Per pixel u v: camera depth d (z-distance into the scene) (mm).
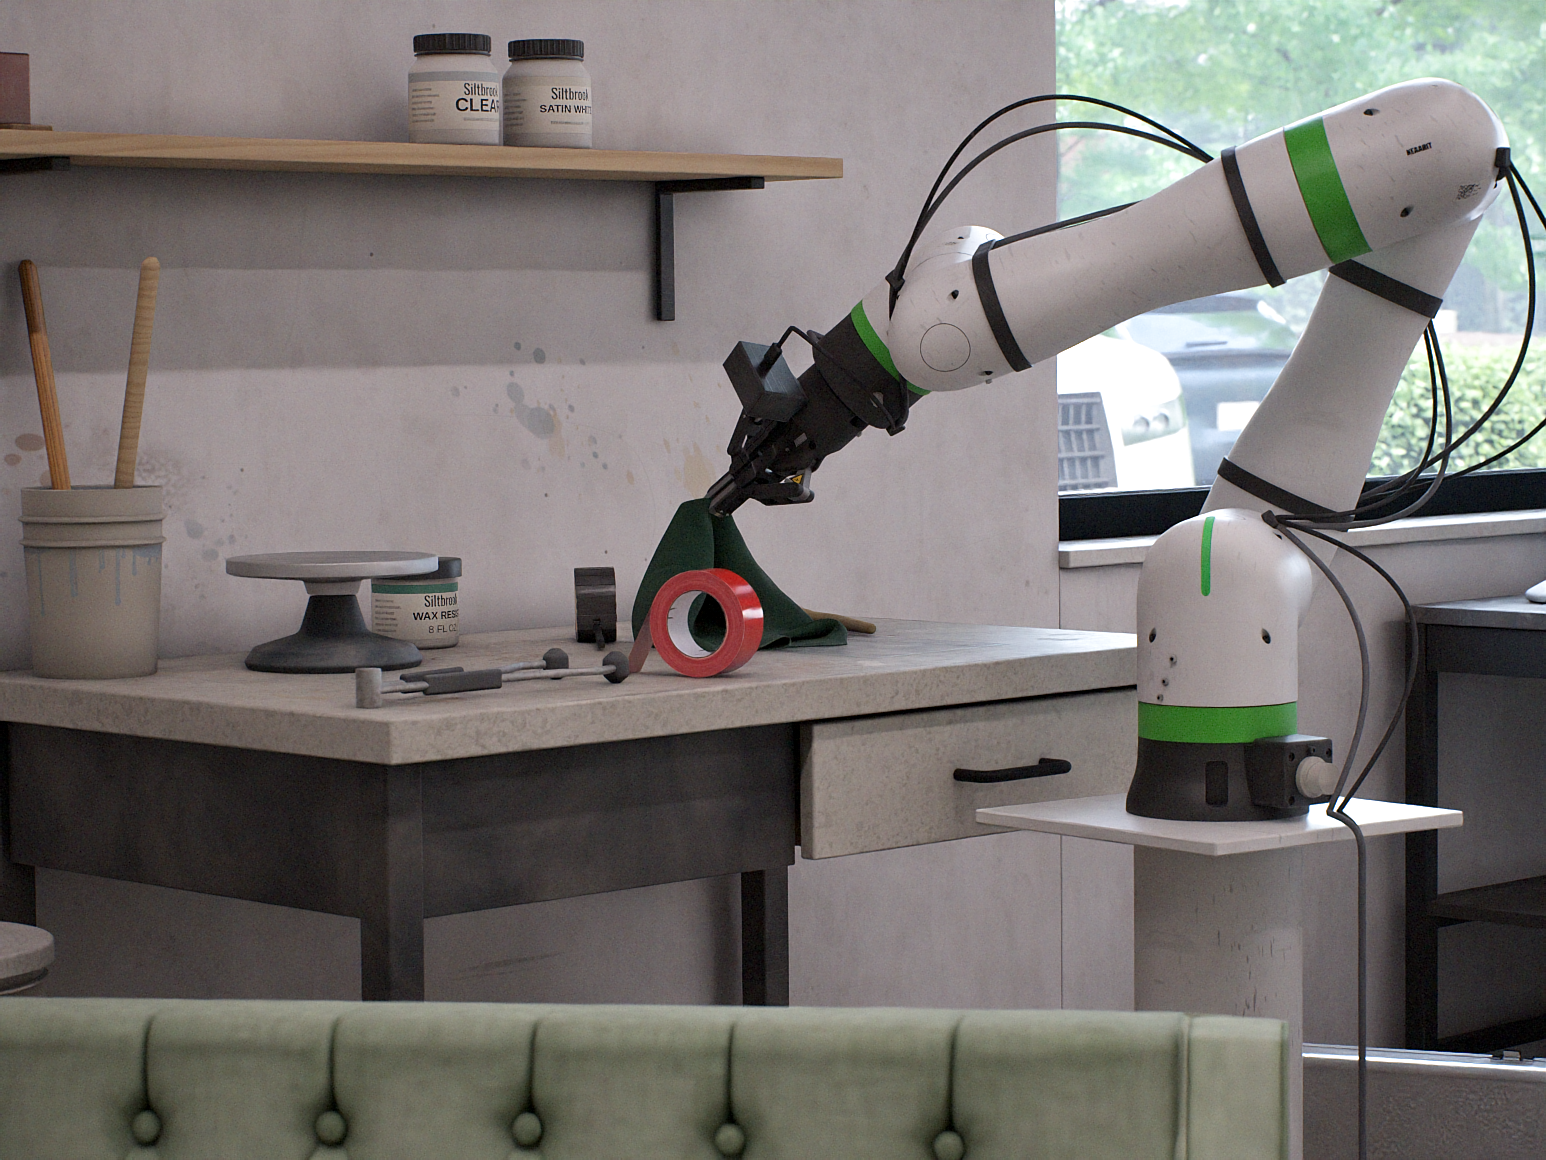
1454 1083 4139
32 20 3380
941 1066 2143
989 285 3274
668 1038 2163
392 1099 2176
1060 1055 2133
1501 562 4947
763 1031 2160
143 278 3234
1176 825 3208
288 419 3591
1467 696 4907
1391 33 48810
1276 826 3194
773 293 4023
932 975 4233
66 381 3419
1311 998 4706
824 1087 2144
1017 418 4294
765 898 3962
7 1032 2213
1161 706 3257
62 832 3262
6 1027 2216
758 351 3453
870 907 4160
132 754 3183
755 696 3171
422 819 2969
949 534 4224
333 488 3631
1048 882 4360
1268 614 3237
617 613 3888
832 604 4102
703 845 3178
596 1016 2192
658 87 3899
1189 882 3245
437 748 2938
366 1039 2185
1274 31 44448
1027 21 4280
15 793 3310
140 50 3460
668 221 3899
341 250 3626
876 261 4128
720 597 3216
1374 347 3386
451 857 2991
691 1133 2155
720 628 3619
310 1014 2213
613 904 3899
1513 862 4992
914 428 4179
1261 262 3219
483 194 3744
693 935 3979
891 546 4161
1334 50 43891
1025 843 4331
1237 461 3426
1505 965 4988
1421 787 4752
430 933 3734
